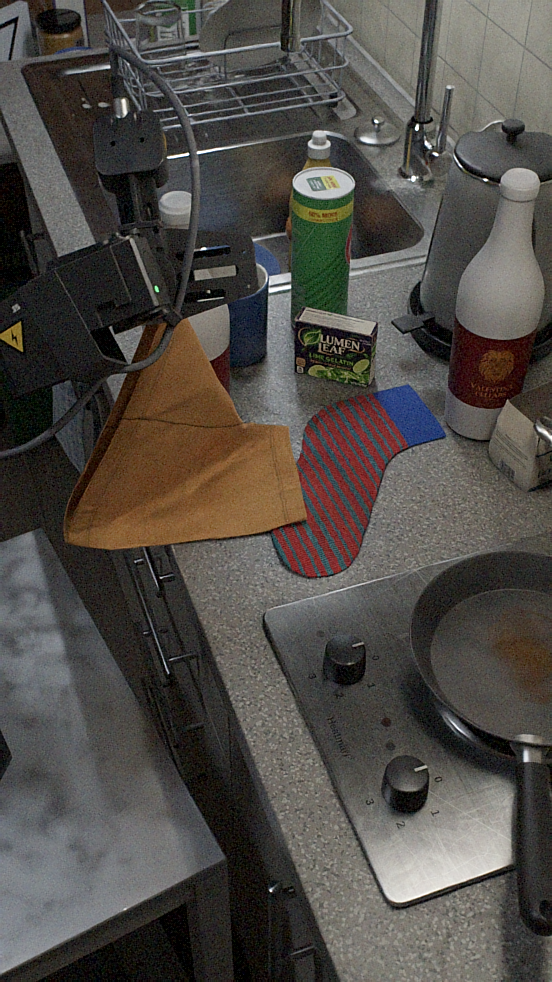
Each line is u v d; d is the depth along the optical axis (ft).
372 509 3.540
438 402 3.916
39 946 3.095
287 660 3.091
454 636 3.101
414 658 2.930
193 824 3.362
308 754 2.901
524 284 3.350
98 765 3.505
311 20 5.455
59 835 3.334
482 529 3.481
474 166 3.673
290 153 5.365
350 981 2.486
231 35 5.433
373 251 5.247
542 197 3.679
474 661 3.041
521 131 3.718
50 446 8.154
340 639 3.038
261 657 3.122
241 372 4.032
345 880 2.655
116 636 6.912
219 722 4.043
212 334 3.307
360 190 5.263
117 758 3.523
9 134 5.362
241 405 3.901
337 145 5.354
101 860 3.278
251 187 5.406
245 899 4.522
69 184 4.983
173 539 3.430
